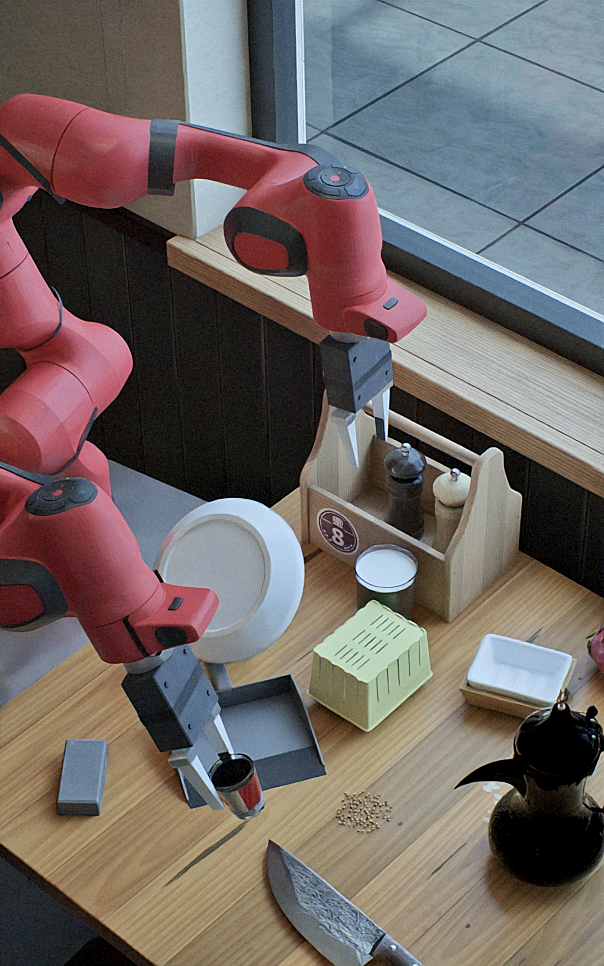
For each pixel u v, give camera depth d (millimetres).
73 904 2310
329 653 2464
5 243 2512
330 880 2320
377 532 2627
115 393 2667
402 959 2210
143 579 1969
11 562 1956
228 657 2493
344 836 2368
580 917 2270
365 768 2445
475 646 2593
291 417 3064
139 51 2859
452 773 2436
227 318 3047
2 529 2011
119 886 2320
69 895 2312
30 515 1930
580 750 2180
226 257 2969
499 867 2327
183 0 2746
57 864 2346
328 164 2230
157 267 3106
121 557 1943
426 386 2751
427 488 2736
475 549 2590
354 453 2404
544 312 2771
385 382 2386
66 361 2609
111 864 2345
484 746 2466
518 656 2531
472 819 2382
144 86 2893
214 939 2262
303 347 2953
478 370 2753
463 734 2482
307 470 2666
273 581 2469
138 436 3400
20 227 3323
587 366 2747
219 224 3033
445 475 2611
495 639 2535
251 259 2268
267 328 2990
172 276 3092
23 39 3041
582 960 2226
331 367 2332
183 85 2830
